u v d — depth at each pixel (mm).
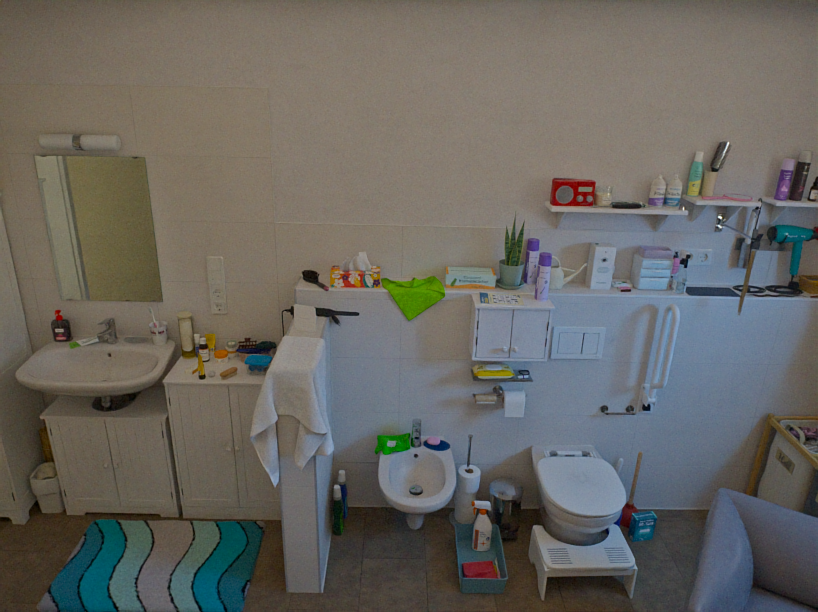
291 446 2380
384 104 2650
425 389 2948
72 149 2624
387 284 2825
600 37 2560
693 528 3097
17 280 2914
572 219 2848
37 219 2806
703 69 2610
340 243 2867
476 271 2831
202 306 2975
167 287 2937
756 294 2812
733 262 2925
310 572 2618
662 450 3097
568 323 2830
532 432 3046
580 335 2837
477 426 3029
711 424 3044
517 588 2713
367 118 2671
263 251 2877
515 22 2535
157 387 3116
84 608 2525
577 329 2827
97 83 2601
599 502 2614
